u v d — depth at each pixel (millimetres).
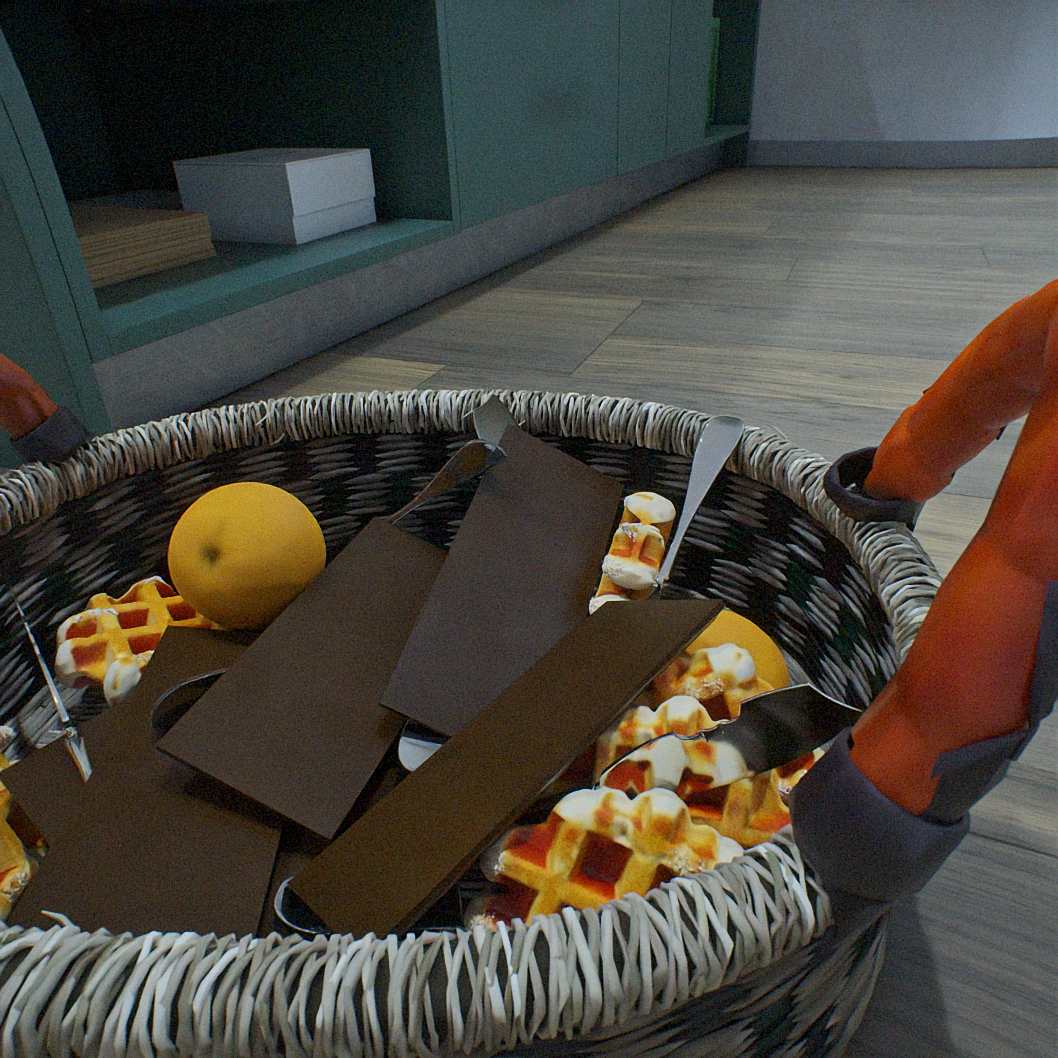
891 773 166
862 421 711
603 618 349
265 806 290
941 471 288
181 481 444
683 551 452
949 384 263
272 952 168
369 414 451
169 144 1145
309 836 300
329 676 342
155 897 264
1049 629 151
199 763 293
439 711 330
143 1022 160
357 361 903
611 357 889
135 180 1203
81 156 1156
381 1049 161
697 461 388
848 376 812
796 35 2274
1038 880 315
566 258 1354
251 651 338
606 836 244
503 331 990
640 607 339
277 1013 159
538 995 161
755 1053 214
